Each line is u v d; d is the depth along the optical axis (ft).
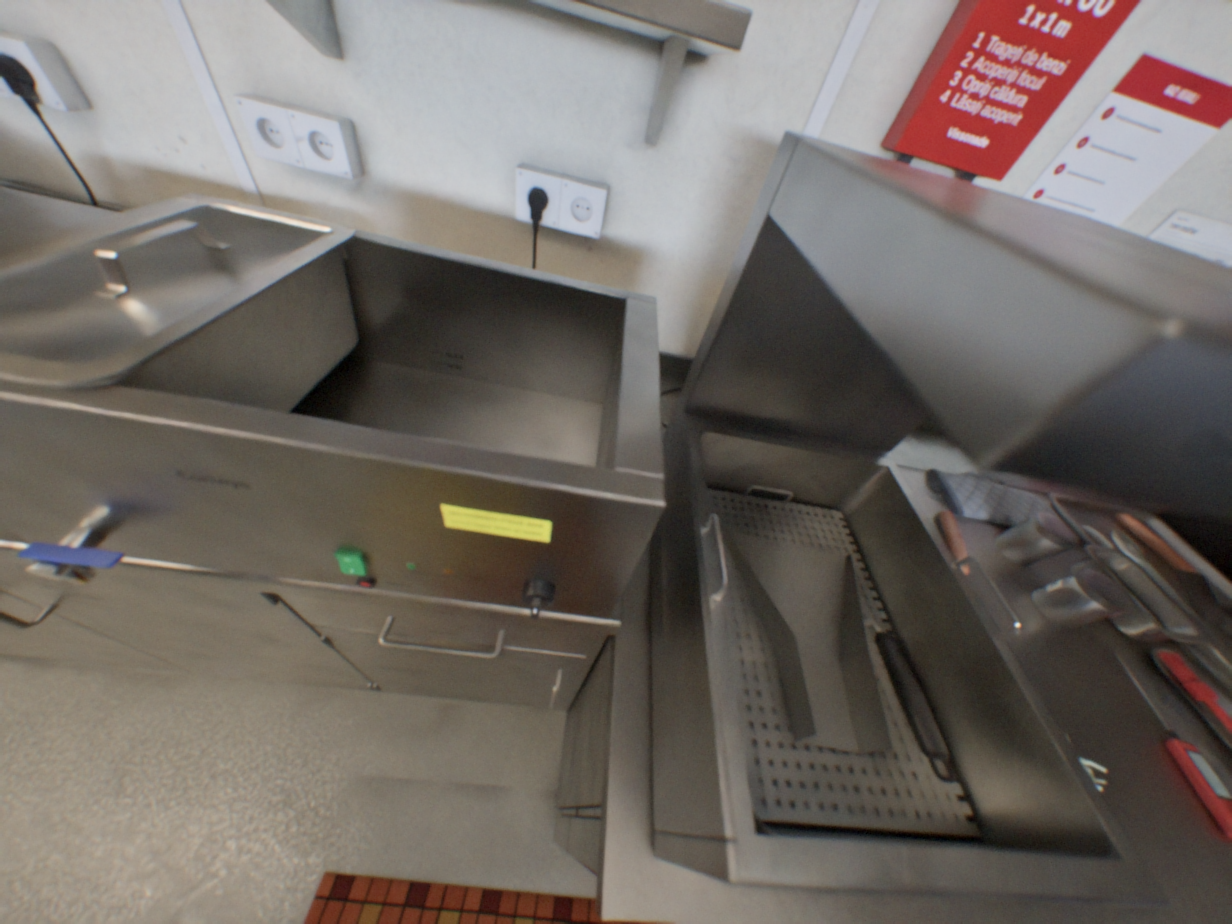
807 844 0.832
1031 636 2.123
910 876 0.830
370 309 1.745
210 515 1.043
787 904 1.222
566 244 2.521
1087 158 2.072
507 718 3.467
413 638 1.992
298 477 0.898
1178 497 0.453
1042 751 1.113
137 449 0.853
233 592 1.658
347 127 2.090
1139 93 1.884
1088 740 1.786
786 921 1.196
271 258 1.289
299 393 1.457
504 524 0.997
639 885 1.185
